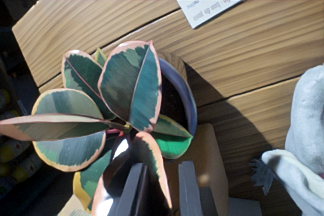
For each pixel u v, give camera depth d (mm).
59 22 298
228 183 329
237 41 237
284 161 135
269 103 255
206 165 206
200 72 268
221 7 224
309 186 115
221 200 231
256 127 274
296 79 230
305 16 198
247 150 293
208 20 237
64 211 227
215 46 248
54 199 790
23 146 844
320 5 189
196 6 232
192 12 237
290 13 202
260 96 255
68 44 310
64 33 304
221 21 233
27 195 799
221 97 273
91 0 268
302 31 205
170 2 241
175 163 234
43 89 368
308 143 178
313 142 174
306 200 109
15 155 801
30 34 325
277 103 251
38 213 728
